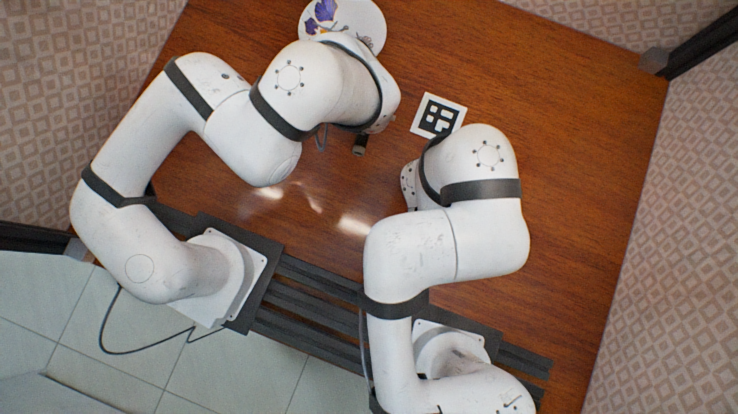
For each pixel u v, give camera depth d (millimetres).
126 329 1417
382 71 553
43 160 633
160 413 1373
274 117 355
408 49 821
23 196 621
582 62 825
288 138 368
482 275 384
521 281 746
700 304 555
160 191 761
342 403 1391
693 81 748
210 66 390
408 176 608
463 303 737
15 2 496
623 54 830
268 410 1382
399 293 369
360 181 772
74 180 715
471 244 366
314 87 348
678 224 653
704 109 692
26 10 514
